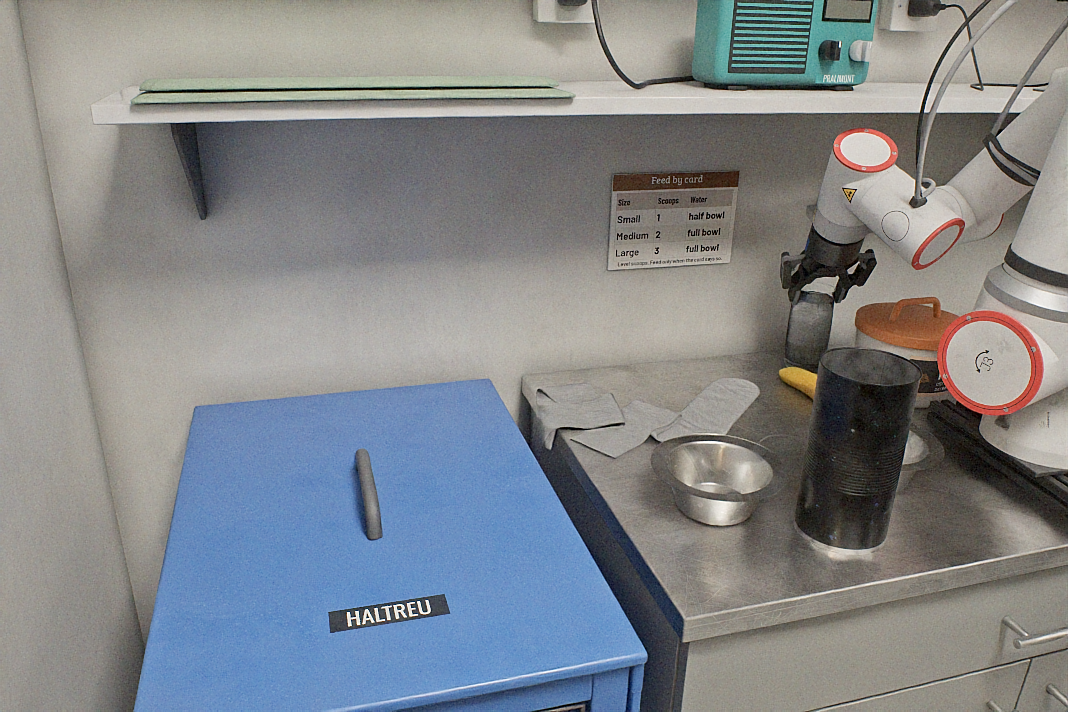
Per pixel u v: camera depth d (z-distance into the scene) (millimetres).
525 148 1186
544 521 920
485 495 967
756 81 1067
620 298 1317
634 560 904
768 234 1346
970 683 978
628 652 732
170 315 1140
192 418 1138
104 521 1154
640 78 1193
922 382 1202
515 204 1213
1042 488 993
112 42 999
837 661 895
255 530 893
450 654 726
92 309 1109
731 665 851
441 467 1025
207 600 785
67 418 1025
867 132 1071
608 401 1182
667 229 1289
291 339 1198
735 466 1001
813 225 1167
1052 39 901
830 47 1058
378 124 1120
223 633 743
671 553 885
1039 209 835
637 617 952
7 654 761
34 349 923
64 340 1042
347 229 1161
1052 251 830
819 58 1076
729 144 1269
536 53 1141
